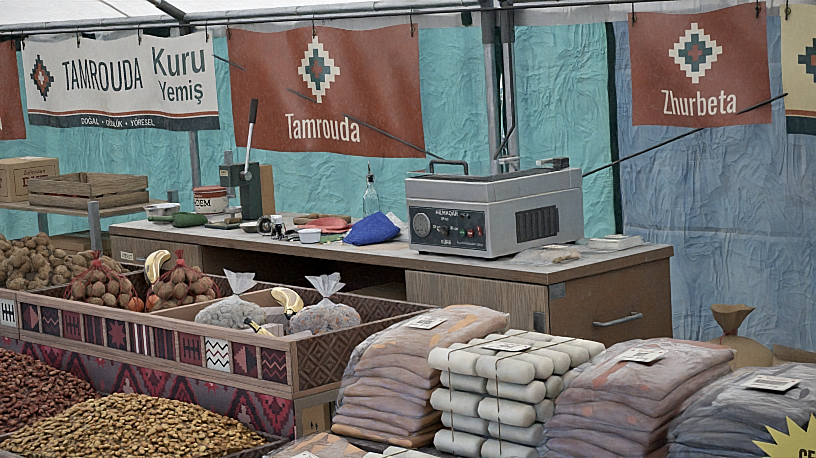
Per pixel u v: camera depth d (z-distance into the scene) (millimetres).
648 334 5191
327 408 5973
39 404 3319
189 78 7419
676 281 5635
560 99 5883
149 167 7938
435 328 2804
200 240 6162
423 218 5293
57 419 3091
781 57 5071
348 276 6444
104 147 8226
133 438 2950
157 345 3351
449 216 5206
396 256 5344
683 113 5387
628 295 5115
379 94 6496
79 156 8421
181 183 7726
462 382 2639
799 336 5292
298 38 6817
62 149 8557
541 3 5858
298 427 3038
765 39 5103
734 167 5375
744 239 5396
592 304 5004
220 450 2938
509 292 4966
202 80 7360
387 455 2601
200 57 7347
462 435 2645
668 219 5616
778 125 5239
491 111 6056
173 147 7734
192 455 2908
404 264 5315
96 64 7992
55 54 8286
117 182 7163
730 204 5416
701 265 5524
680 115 5404
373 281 6335
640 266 5145
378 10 6456
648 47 5448
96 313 3503
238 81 7181
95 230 6988
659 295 5216
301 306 3413
